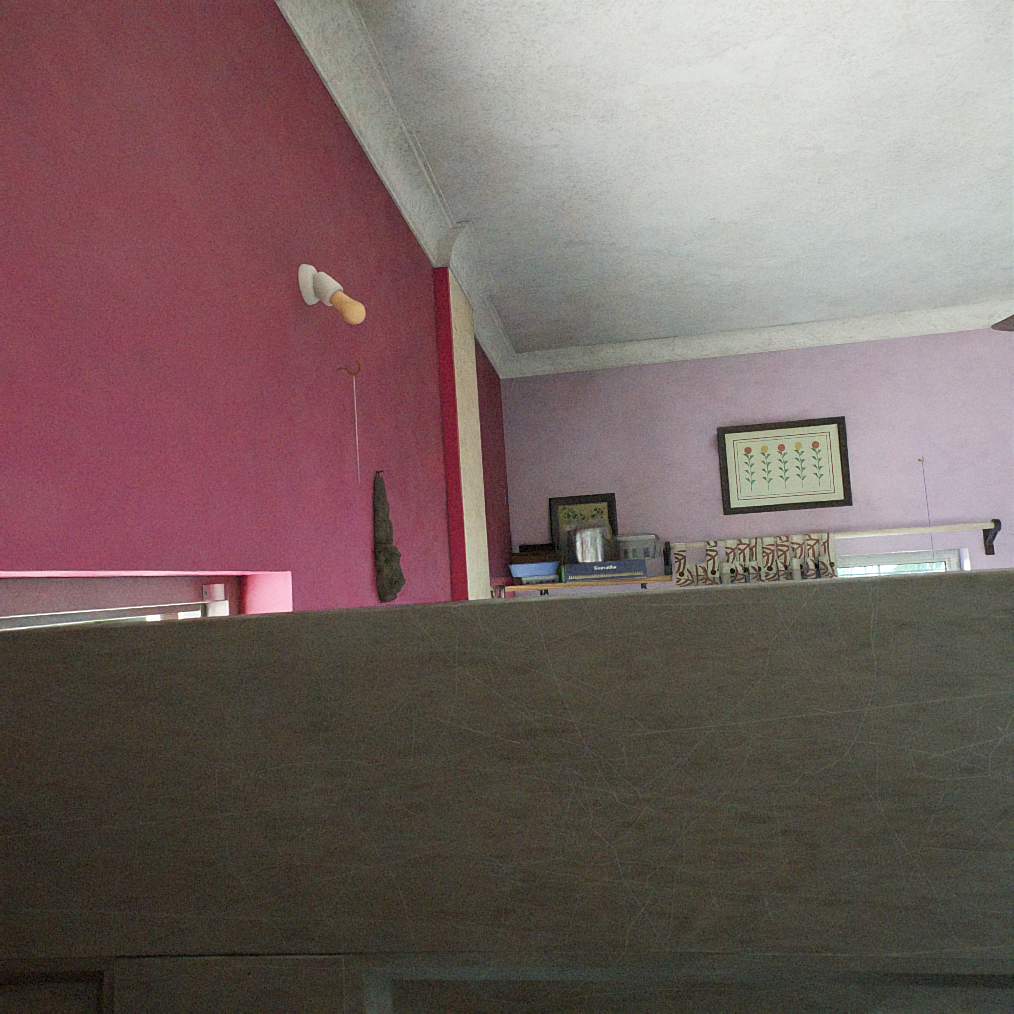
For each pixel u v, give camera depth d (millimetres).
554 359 3763
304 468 1272
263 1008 261
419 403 2102
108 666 278
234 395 1052
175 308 924
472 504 2524
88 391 757
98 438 766
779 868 241
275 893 263
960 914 233
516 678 258
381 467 1703
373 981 261
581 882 249
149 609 1028
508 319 3241
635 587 3648
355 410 1458
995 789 235
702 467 3651
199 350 970
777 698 246
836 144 2059
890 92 1850
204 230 1009
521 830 253
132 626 279
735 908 242
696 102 1829
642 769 250
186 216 967
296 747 266
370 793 261
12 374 663
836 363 3605
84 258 768
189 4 1024
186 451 921
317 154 1458
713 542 3513
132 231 852
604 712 253
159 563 850
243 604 1194
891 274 3032
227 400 1031
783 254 2758
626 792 250
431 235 2324
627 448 3708
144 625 278
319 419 1356
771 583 252
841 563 3610
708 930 243
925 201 2429
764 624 248
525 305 3089
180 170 963
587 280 2871
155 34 935
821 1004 246
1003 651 238
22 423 670
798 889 240
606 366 3749
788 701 245
